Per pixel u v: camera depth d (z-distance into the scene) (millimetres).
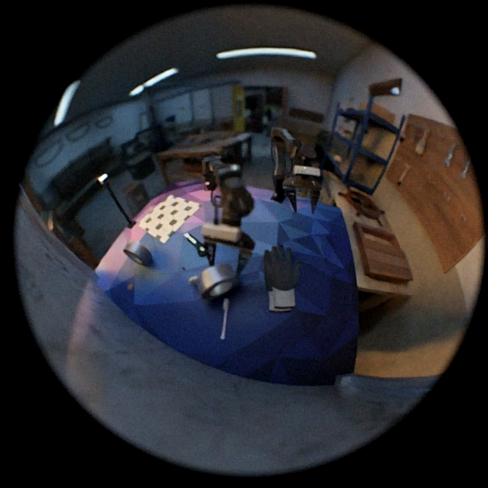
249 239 354
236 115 3445
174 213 708
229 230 302
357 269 575
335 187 1095
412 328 326
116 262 499
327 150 1856
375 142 949
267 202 777
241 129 4096
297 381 264
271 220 684
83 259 1167
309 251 571
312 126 3452
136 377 91
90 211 2350
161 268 503
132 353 150
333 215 732
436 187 274
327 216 722
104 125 2092
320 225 673
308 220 693
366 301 860
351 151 1631
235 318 404
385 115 501
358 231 690
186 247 573
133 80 1214
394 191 754
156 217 691
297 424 72
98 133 2045
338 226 675
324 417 77
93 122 1568
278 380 272
